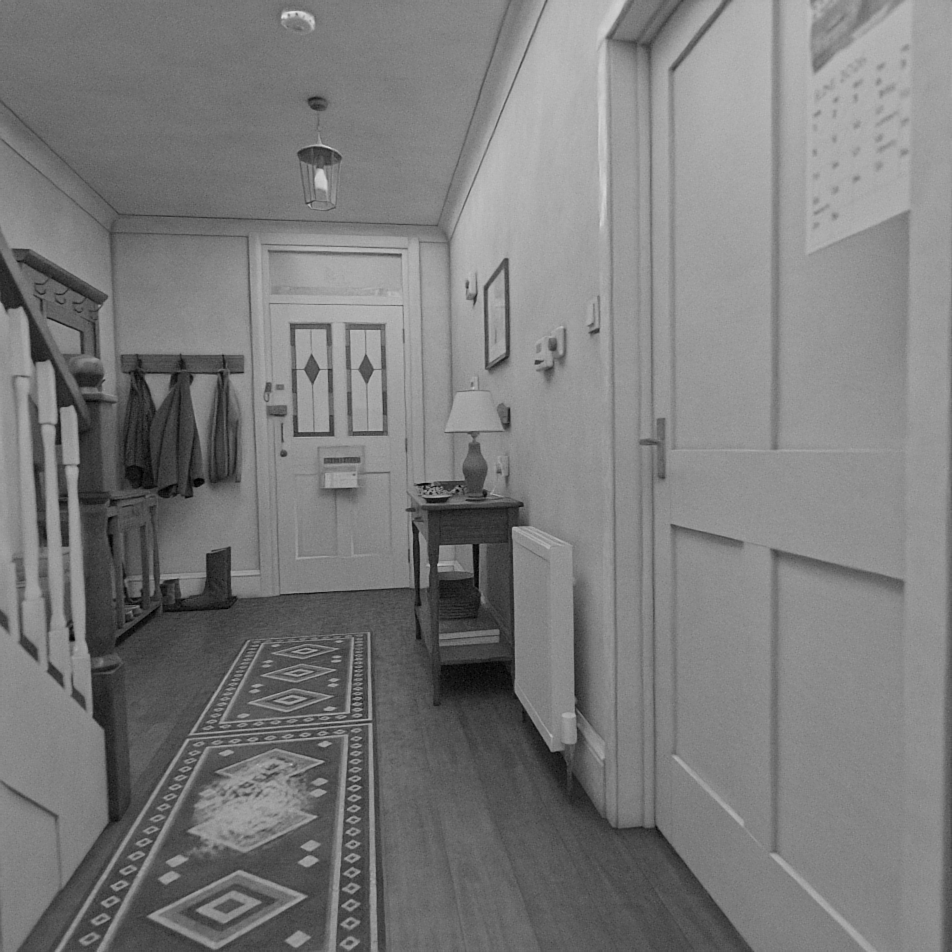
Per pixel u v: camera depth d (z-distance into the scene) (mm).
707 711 1520
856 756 1054
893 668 975
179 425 4411
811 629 1154
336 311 4727
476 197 3668
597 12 1771
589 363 1910
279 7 2372
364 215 4497
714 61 1414
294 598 4646
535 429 2536
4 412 3090
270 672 3086
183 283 4551
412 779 2073
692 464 1529
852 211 868
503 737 2359
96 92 2906
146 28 2475
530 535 2163
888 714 987
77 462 1739
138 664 3257
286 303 4667
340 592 4810
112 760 1858
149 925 1446
